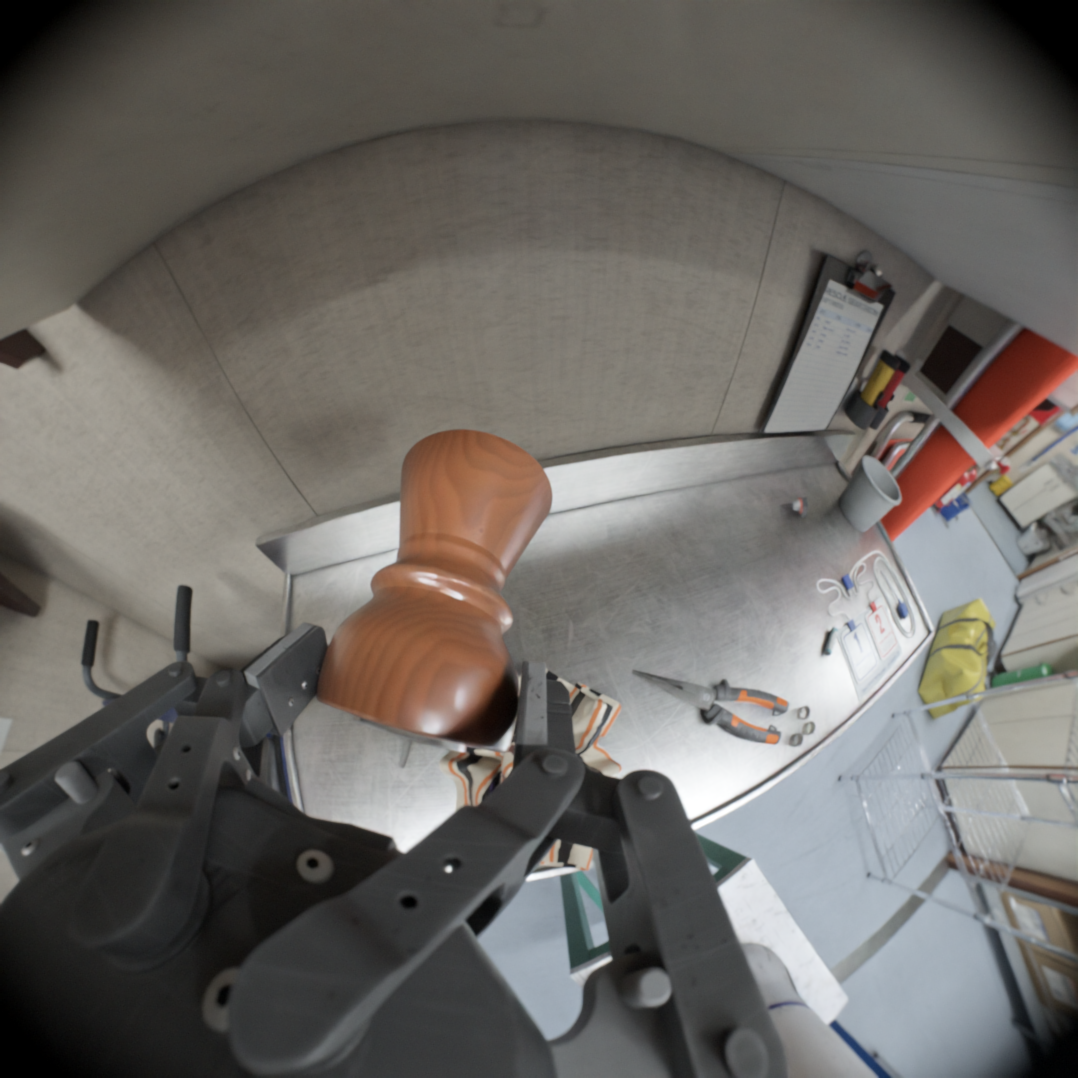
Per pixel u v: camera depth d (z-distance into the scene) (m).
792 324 0.302
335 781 0.329
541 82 0.056
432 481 0.123
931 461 0.334
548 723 0.078
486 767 0.319
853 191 0.085
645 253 0.231
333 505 0.425
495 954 0.584
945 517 1.420
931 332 0.266
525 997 0.467
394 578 0.105
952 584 1.144
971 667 0.625
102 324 0.095
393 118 0.074
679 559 0.480
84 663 0.253
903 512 0.430
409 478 0.131
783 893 0.583
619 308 0.287
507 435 0.411
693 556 0.482
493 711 0.088
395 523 0.457
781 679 0.375
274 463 0.332
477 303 0.259
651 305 0.286
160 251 0.088
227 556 0.427
